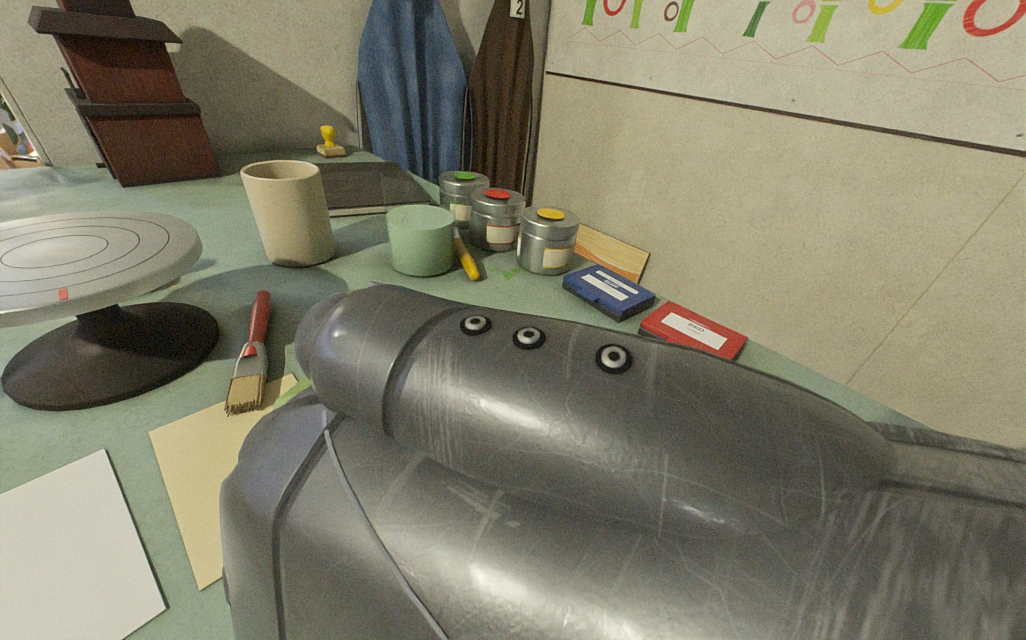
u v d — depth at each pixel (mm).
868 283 981
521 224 553
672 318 473
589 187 1470
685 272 1318
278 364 373
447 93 1163
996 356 867
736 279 1207
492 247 612
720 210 1169
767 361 455
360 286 498
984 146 773
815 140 956
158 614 211
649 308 525
